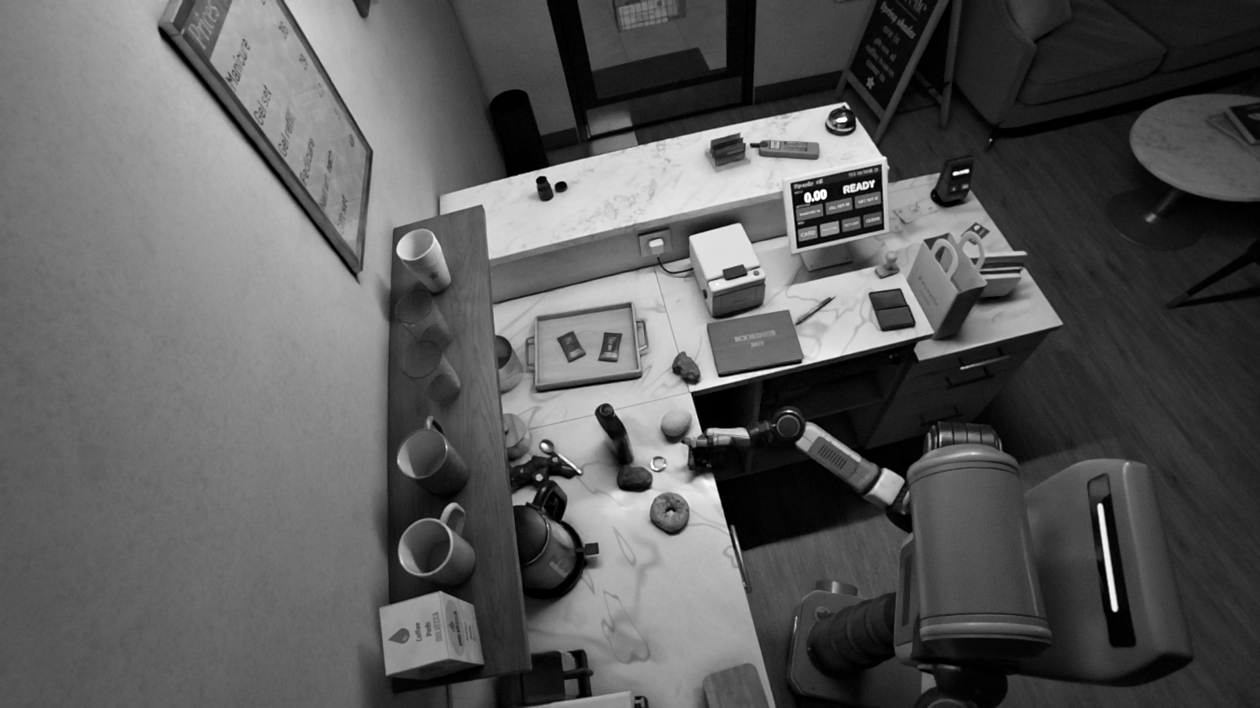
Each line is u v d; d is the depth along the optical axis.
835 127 1.543
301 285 0.813
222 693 0.498
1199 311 2.316
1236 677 1.712
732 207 1.509
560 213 1.549
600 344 1.561
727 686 0.991
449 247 1.183
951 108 3.113
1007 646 0.560
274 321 0.726
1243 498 1.948
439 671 0.741
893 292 1.521
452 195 1.648
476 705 1.036
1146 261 2.469
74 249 0.457
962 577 0.599
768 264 1.624
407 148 1.461
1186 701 1.696
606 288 1.658
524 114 2.859
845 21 2.961
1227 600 1.808
